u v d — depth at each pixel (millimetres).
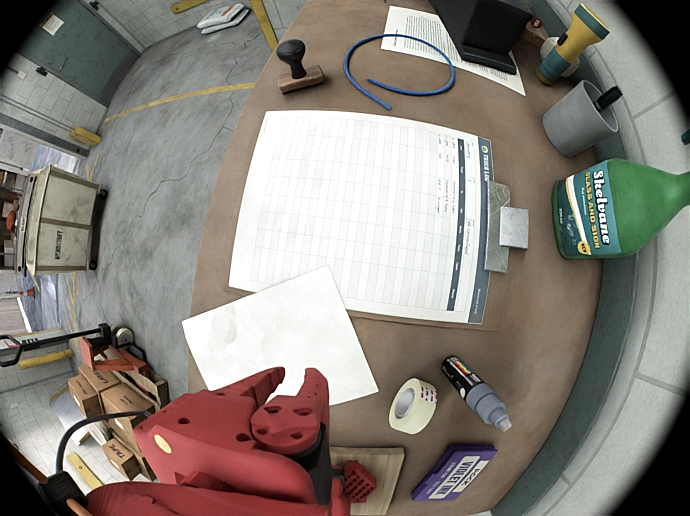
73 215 1004
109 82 1341
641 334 89
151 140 1342
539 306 195
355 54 231
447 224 207
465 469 176
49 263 790
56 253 860
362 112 222
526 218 180
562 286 191
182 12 1153
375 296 211
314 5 245
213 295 234
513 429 187
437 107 217
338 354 216
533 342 193
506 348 198
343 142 220
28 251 731
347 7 238
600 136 117
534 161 201
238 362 226
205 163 1256
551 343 189
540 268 197
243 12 1281
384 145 216
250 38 1302
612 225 101
